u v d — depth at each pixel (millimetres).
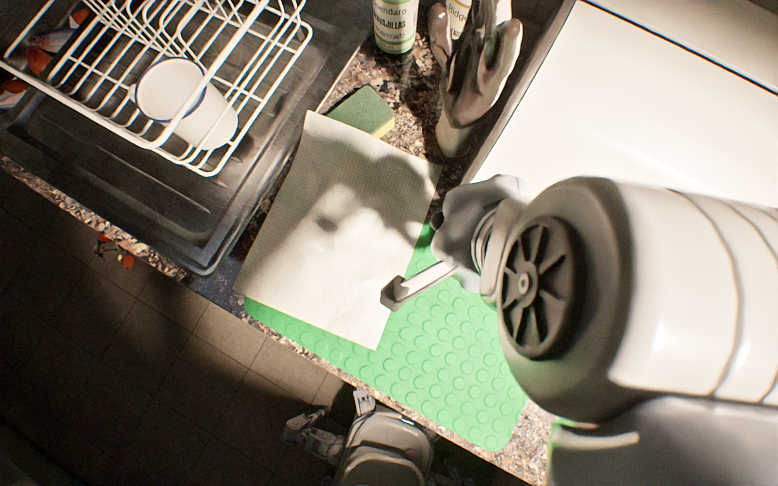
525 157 285
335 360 361
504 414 353
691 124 239
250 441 1155
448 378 359
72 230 1290
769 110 233
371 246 385
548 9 386
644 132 247
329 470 1114
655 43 240
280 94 430
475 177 323
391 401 357
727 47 237
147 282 1257
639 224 54
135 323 1225
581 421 62
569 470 62
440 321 370
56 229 1290
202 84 293
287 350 1217
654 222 54
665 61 239
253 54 441
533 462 347
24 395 1166
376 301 373
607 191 62
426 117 422
